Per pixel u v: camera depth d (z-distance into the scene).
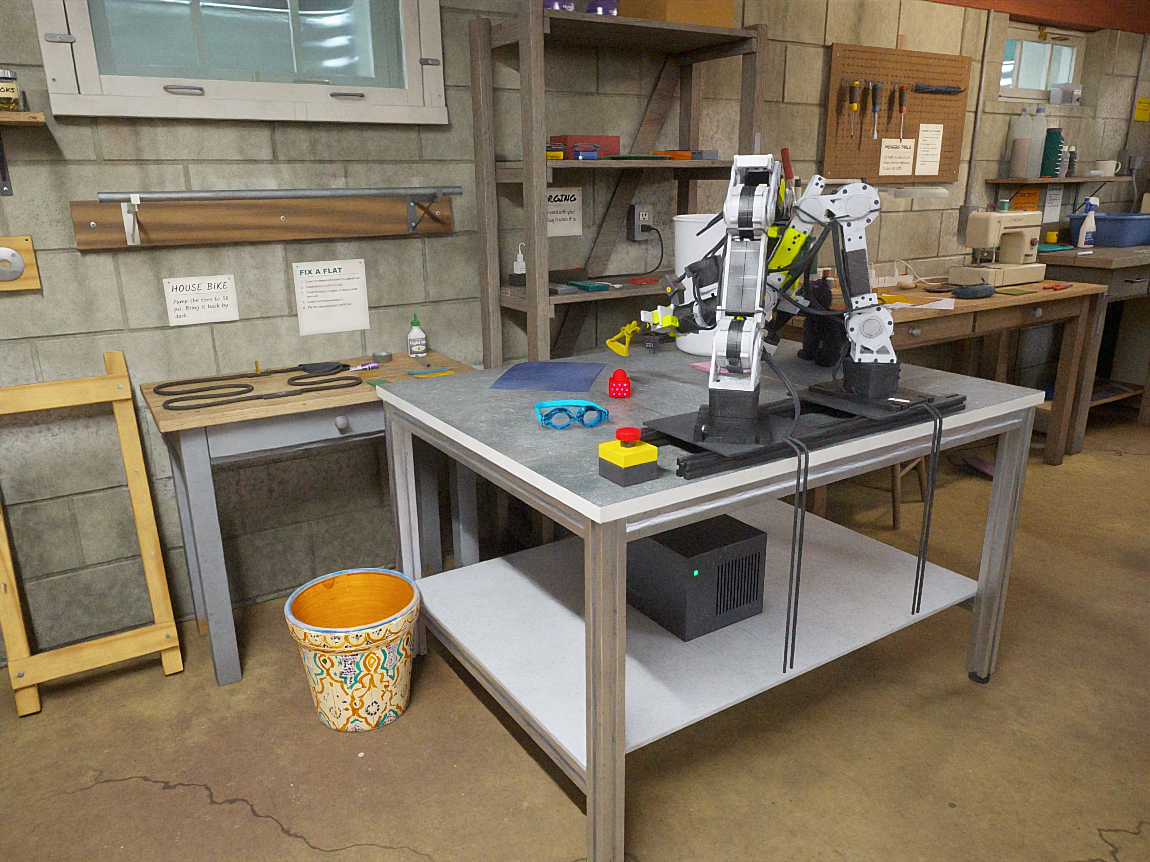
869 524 2.984
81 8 1.879
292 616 1.823
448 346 2.588
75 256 2.014
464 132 2.448
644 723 1.534
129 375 2.138
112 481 2.178
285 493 2.431
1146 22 4.149
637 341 2.977
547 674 1.689
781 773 1.747
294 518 2.463
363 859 1.538
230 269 2.204
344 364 2.266
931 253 3.711
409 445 1.994
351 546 2.581
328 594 2.011
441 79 2.342
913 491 3.289
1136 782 1.710
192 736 1.884
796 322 2.654
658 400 1.806
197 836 1.596
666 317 1.684
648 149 2.772
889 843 1.561
